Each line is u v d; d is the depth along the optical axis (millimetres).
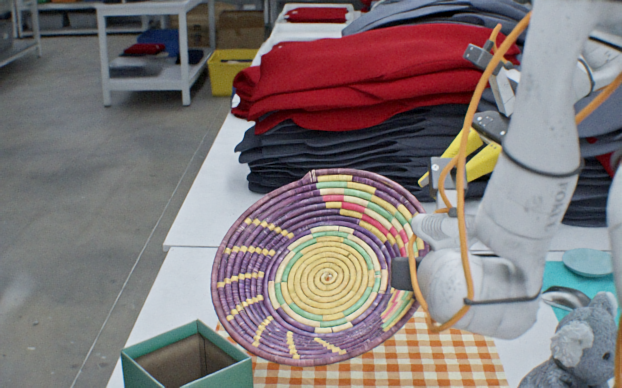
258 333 1039
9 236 3813
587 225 1686
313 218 1181
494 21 1840
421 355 1219
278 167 1881
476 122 1120
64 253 3631
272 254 1162
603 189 1690
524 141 586
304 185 1184
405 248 1085
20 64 8045
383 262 1108
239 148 1882
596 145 1633
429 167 887
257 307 1094
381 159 1821
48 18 9663
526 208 605
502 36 1720
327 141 1768
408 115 1753
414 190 1819
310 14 4242
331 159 1778
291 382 1154
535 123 572
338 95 1706
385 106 1707
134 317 3073
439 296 670
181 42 6003
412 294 1016
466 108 1761
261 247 1157
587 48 1084
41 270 3458
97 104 6314
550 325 1297
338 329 1053
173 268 1517
